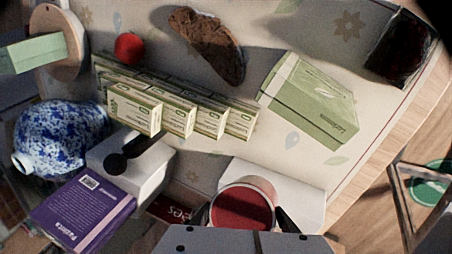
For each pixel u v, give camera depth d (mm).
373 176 428
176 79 475
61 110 506
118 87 401
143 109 385
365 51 322
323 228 556
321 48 347
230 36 383
